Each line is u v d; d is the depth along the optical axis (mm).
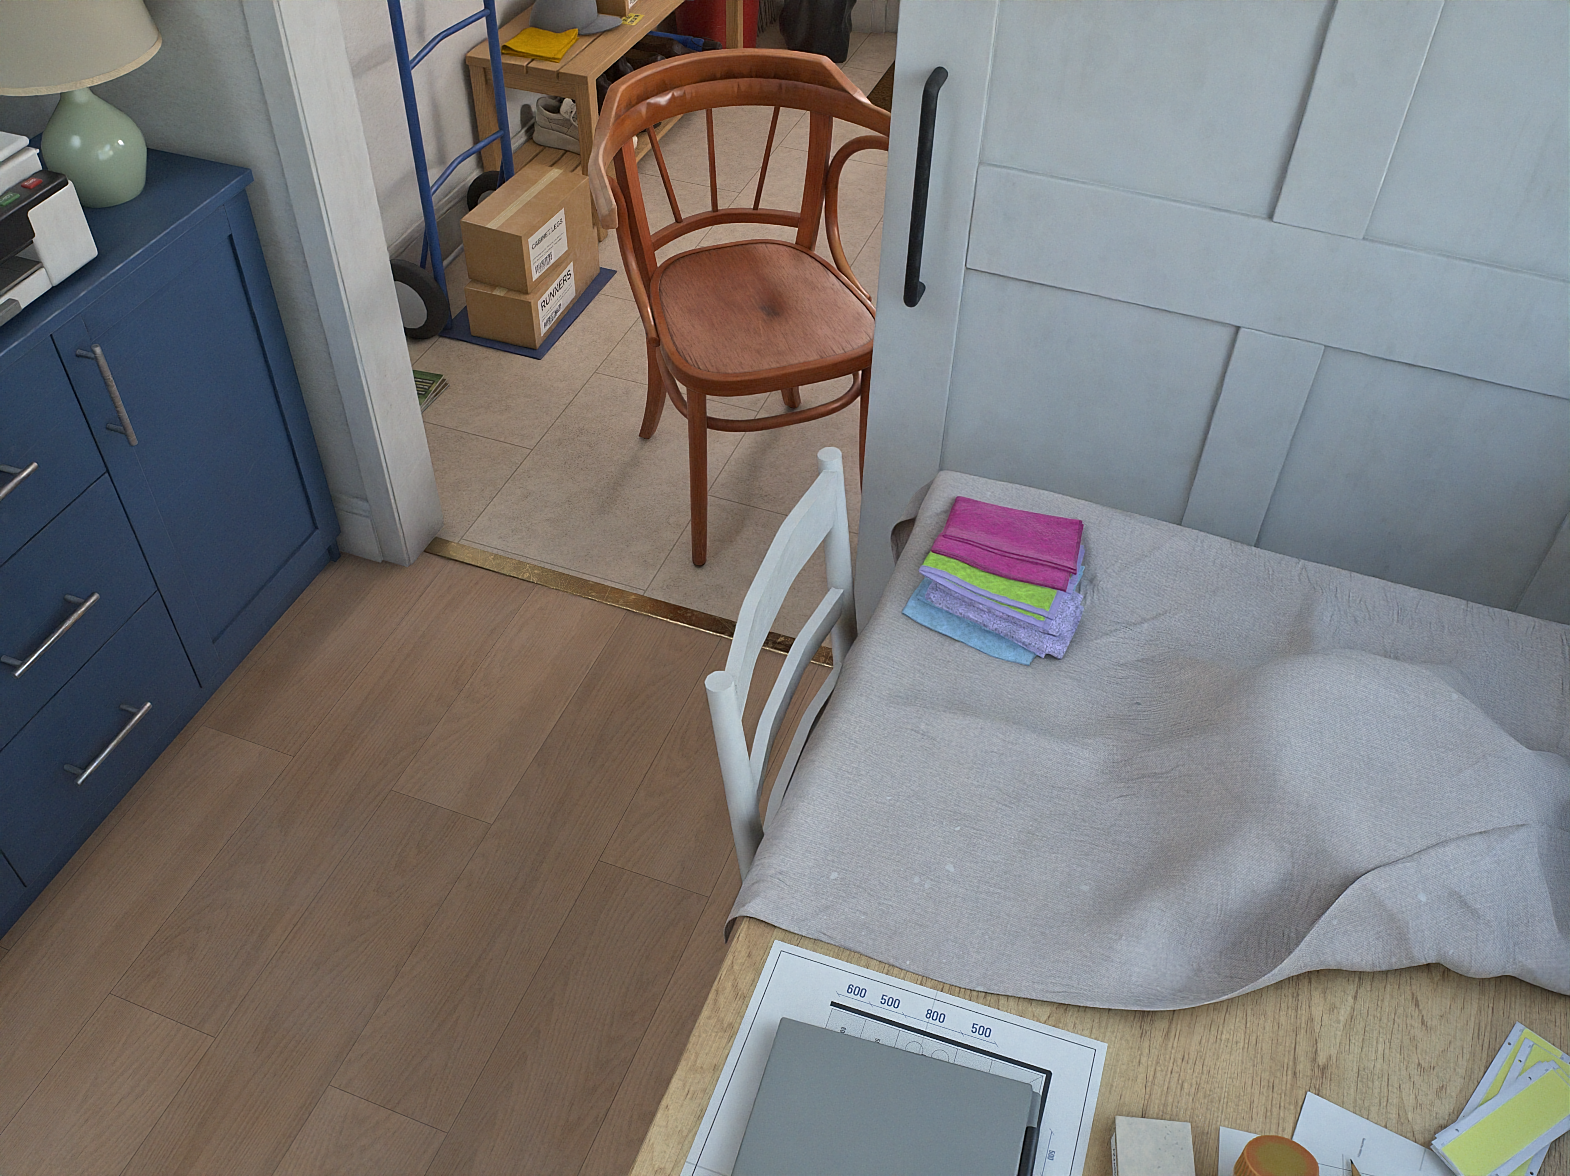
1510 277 1425
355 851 2113
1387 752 1214
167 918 2017
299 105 1920
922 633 1445
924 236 1646
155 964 1962
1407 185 1410
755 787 1333
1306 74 1372
